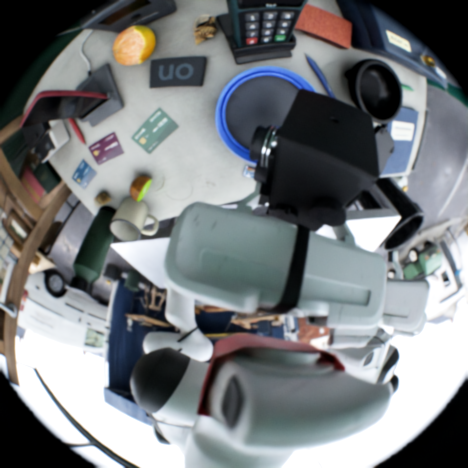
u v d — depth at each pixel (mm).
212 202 395
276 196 154
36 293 1627
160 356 138
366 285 108
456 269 1667
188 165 309
